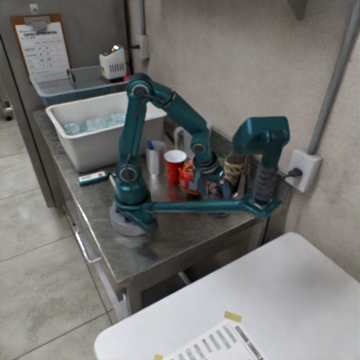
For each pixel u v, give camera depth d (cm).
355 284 76.6
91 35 158.6
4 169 264.6
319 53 77.7
